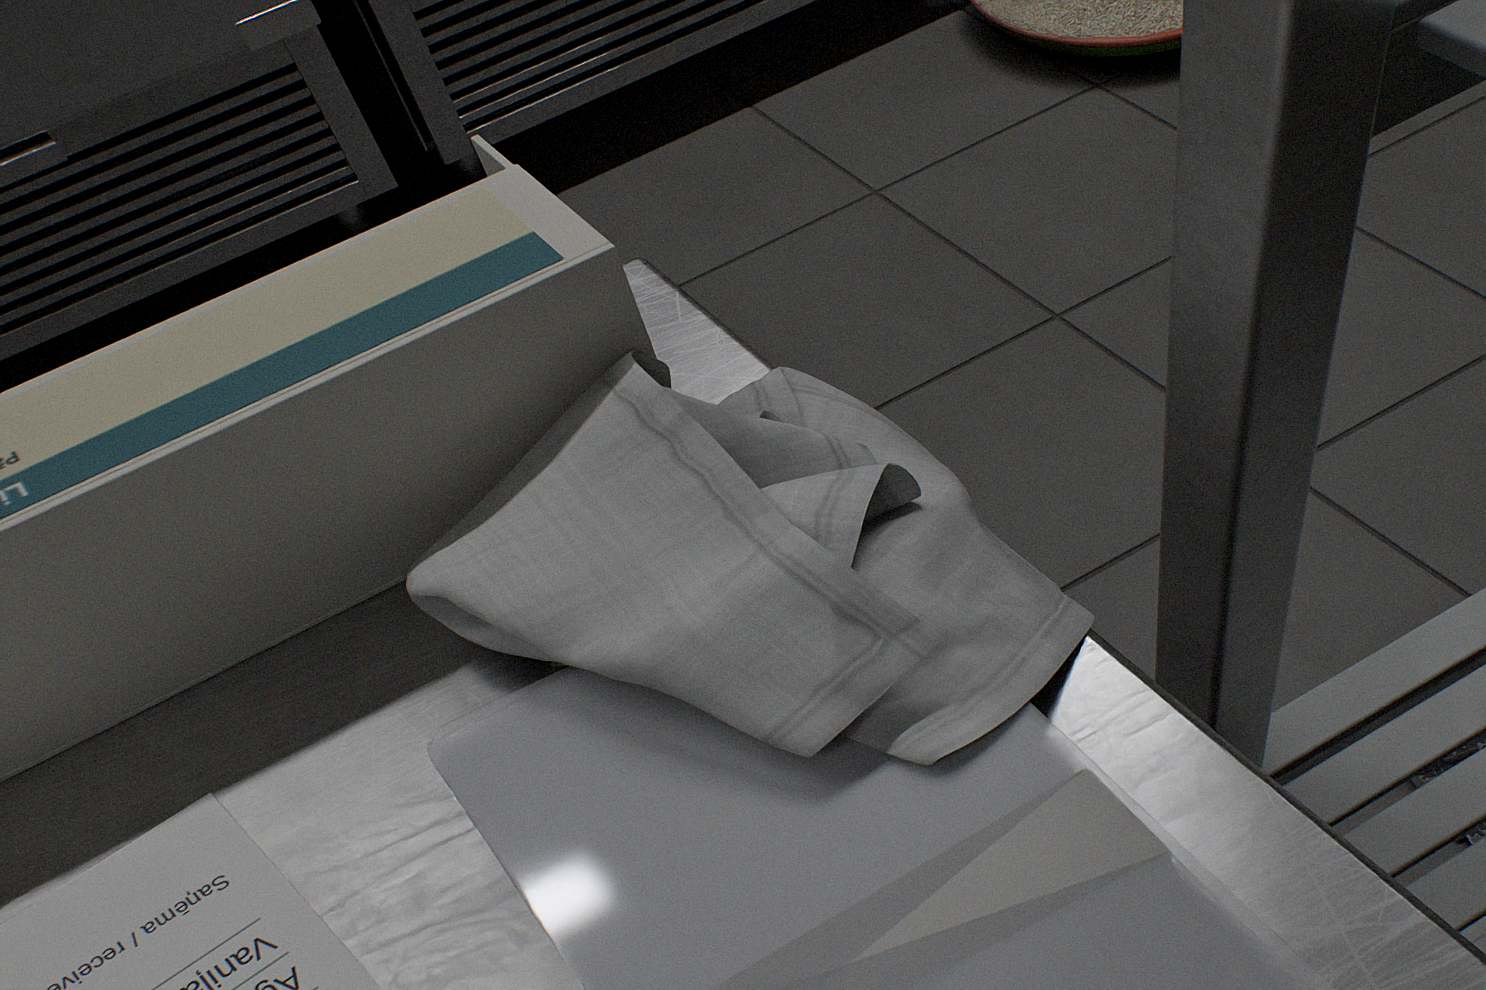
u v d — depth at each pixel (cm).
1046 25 189.1
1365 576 142.7
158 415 39.6
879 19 208.7
